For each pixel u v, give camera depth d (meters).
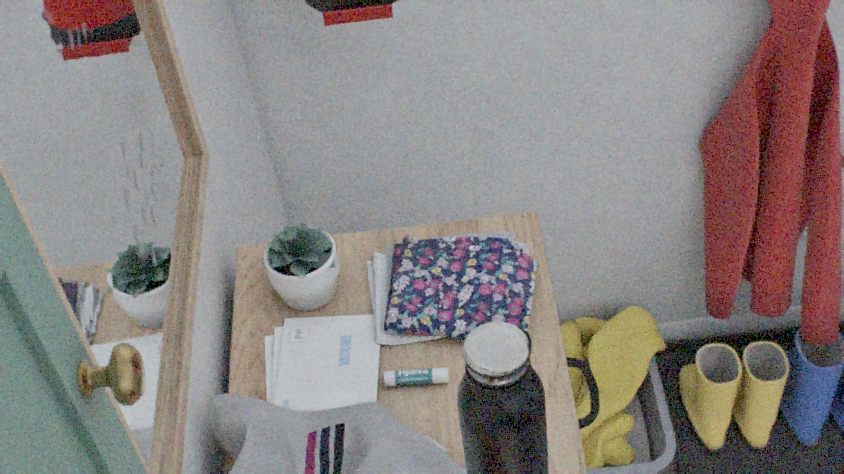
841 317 2.301
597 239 2.113
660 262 2.166
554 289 2.202
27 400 0.568
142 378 0.629
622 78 1.857
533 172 1.989
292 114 1.872
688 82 1.869
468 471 1.030
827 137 1.760
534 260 1.363
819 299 1.927
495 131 1.921
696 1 1.759
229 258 1.476
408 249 1.367
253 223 1.684
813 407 2.037
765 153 1.859
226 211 1.493
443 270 1.346
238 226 1.564
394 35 1.775
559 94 1.873
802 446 2.119
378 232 1.433
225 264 1.446
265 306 1.369
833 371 1.959
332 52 1.791
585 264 2.158
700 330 2.302
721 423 2.080
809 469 2.095
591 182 2.013
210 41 1.518
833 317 1.967
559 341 1.285
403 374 1.256
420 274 1.345
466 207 2.039
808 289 1.936
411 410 1.242
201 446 1.202
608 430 2.050
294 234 1.320
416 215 2.046
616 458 2.071
